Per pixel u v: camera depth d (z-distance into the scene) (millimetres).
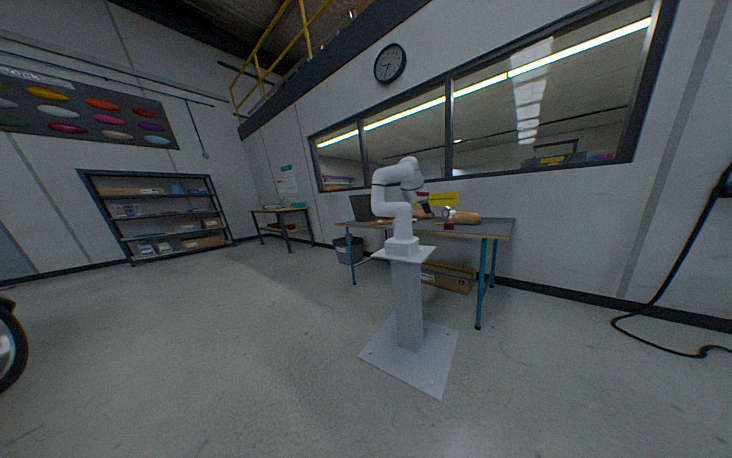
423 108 2620
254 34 3468
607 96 2667
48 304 1607
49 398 777
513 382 728
